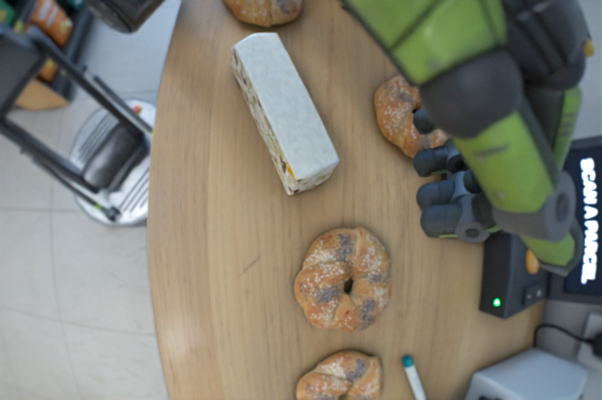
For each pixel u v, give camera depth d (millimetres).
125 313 947
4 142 812
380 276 193
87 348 875
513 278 211
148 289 984
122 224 761
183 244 191
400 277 228
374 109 233
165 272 186
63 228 900
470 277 249
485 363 254
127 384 905
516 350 271
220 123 203
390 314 224
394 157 234
